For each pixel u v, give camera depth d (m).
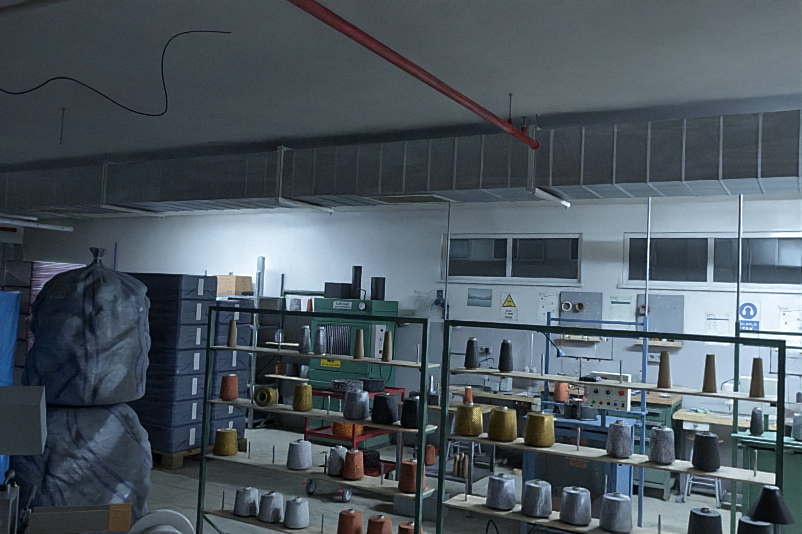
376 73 3.338
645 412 5.329
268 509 4.412
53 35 3.020
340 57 3.136
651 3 2.441
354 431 5.775
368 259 8.593
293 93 3.732
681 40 2.763
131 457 4.634
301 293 9.053
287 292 9.163
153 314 6.848
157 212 6.131
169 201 5.349
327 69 3.311
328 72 3.355
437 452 7.714
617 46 2.857
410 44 2.938
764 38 2.706
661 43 2.803
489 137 4.097
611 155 3.750
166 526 2.103
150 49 3.142
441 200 4.598
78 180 5.873
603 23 2.632
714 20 2.560
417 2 2.519
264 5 2.605
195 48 3.103
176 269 10.162
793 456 4.494
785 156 3.352
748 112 3.709
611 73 3.189
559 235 7.505
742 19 2.541
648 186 3.771
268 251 9.358
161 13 2.725
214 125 4.536
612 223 7.198
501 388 7.250
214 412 7.092
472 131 4.390
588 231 7.312
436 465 6.075
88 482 4.427
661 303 6.893
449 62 3.138
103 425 4.539
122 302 4.626
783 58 2.908
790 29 2.610
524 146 3.990
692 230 6.824
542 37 2.796
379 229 8.543
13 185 6.307
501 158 4.053
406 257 8.339
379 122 4.268
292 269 9.147
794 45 2.763
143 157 5.766
